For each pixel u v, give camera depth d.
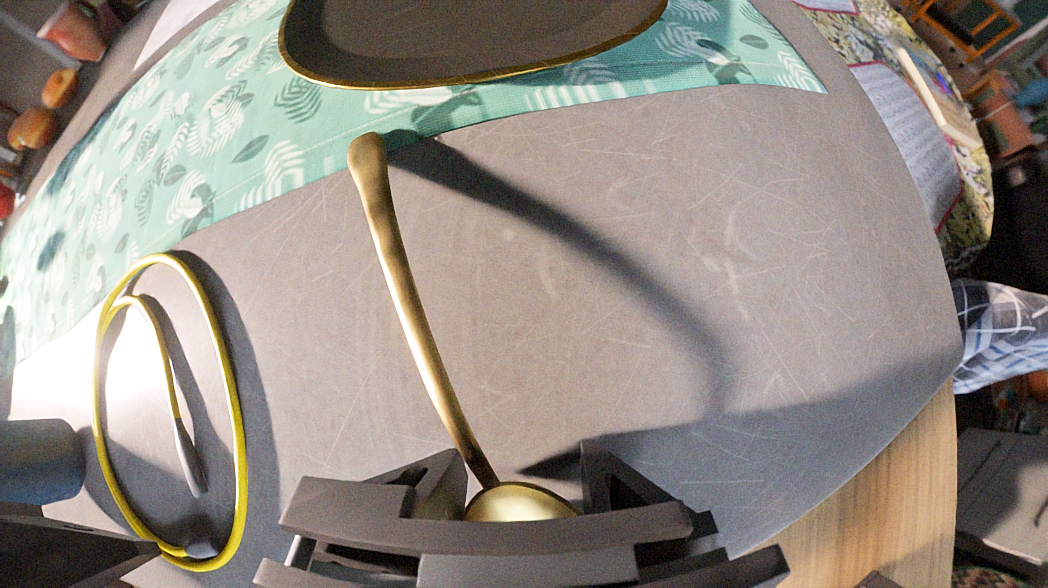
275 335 0.142
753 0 0.169
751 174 0.143
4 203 0.154
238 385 0.139
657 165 0.145
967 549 0.317
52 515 0.125
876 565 0.158
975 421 0.778
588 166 0.146
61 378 0.150
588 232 0.141
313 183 0.153
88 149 0.201
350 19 0.169
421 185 0.149
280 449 0.133
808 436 0.120
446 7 0.164
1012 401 0.707
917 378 0.116
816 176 0.141
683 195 0.142
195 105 0.178
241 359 0.141
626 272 0.138
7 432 0.075
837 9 0.363
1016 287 0.657
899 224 0.133
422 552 0.058
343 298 0.143
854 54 0.337
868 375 0.121
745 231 0.138
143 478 0.132
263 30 0.186
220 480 0.131
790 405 0.124
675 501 0.060
